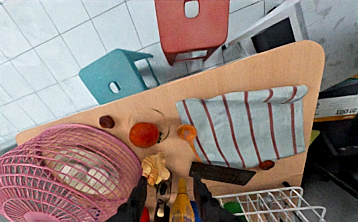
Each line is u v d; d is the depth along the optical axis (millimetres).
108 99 541
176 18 397
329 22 290
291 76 201
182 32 413
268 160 269
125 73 485
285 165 288
